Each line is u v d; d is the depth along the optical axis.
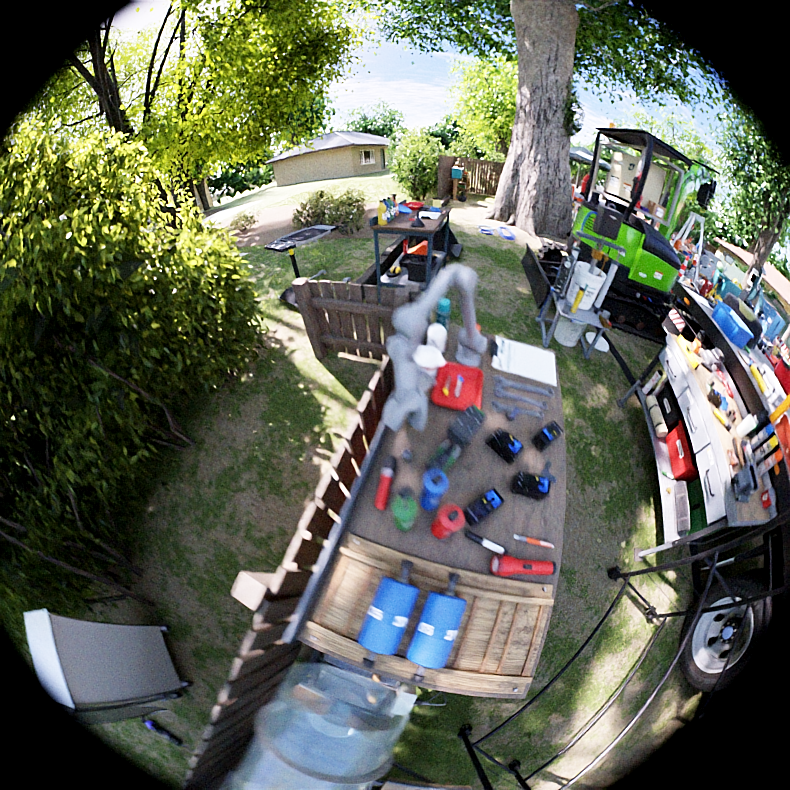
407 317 0.625
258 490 1.427
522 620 0.433
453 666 0.374
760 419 0.400
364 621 0.476
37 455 0.563
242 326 1.726
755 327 0.614
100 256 0.630
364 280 2.704
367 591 0.530
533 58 1.914
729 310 0.833
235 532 1.245
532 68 2.136
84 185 0.486
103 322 0.816
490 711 0.532
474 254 3.622
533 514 0.634
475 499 0.688
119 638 0.392
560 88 2.227
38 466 0.523
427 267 2.237
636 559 0.896
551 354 1.057
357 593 0.526
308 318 1.852
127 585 0.843
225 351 1.754
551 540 0.573
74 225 0.442
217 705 0.253
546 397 0.909
